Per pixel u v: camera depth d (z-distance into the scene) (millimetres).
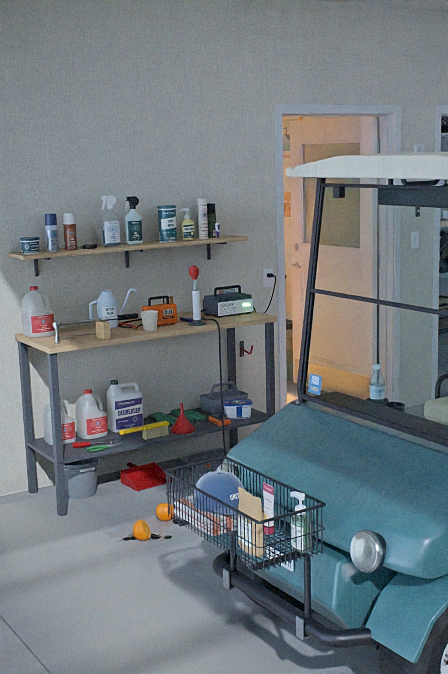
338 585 3017
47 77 5062
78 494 5192
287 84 5892
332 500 3131
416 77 6447
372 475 3182
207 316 5547
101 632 3733
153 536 4622
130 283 5509
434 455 3163
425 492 3005
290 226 7829
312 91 6001
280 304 6096
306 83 5967
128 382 5412
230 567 3457
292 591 3277
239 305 5547
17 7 4919
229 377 5922
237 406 5560
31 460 5266
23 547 4569
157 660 3513
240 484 3212
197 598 3999
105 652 3579
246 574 3705
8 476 5276
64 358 5354
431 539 2844
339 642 2954
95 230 5342
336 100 6113
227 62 5640
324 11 5961
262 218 5938
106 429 5306
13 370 5201
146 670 3446
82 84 5173
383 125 6466
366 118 6537
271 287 6052
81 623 3808
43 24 5007
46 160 5127
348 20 6071
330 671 3408
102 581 4181
